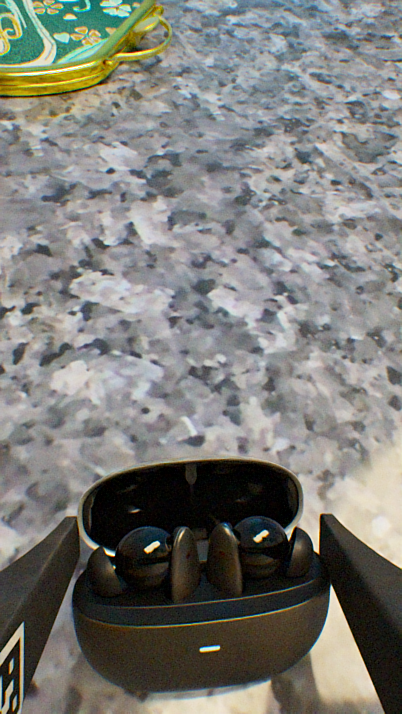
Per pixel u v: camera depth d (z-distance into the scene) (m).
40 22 0.325
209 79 0.328
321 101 0.321
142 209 0.254
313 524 0.171
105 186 0.262
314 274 0.237
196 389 0.198
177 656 0.124
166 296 0.224
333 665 0.149
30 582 0.110
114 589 0.125
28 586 0.109
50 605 0.121
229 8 0.386
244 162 0.281
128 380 0.198
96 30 0.326
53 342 0.206
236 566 0.127
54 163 0.270
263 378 0.203
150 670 0.125
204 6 0.385
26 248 0.234
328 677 0.147
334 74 0.341
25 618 0.103
